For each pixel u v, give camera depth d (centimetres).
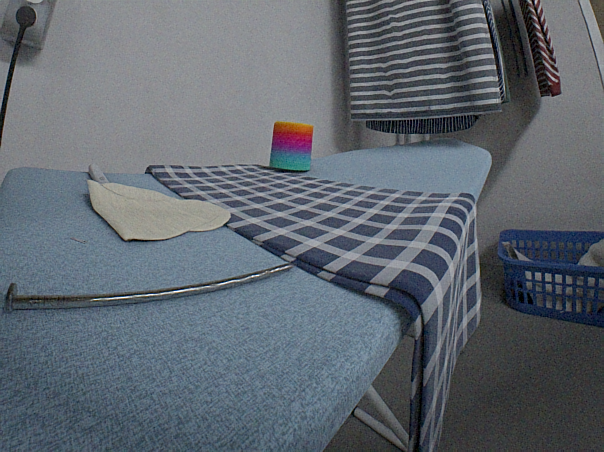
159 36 53.4
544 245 80.8
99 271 10.1
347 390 5.1
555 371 32.1
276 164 42.8
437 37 69.0
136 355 5.5
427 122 69.2
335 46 97.6
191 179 33.2
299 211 23.6
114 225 15.1
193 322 7.9
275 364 5.9
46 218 13.9
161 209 20.6
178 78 53.8
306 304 9.7
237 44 67.2
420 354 7.4
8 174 19.5
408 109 67.4
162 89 50.6
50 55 37.6
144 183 28.7
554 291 52.8
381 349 6.8
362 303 9.4
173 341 6.6
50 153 32.9
